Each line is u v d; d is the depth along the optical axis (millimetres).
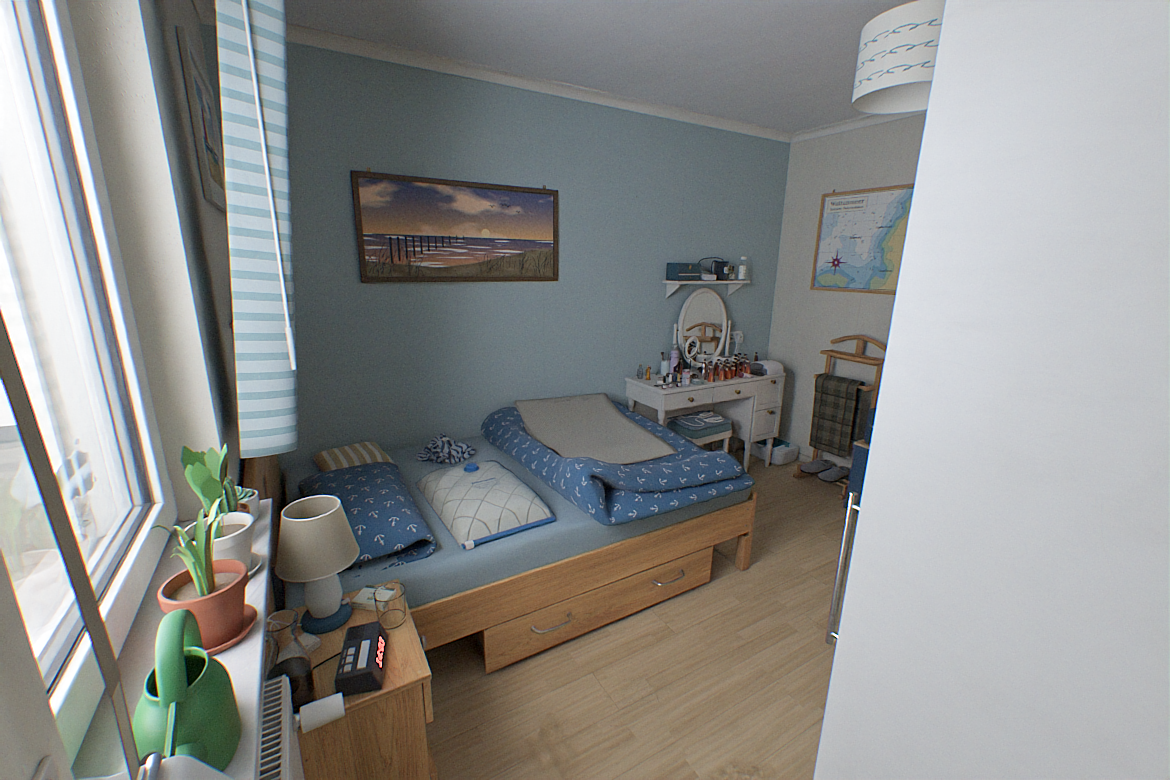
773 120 3358
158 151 1032
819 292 3692
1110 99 439
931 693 632
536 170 2803
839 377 3357
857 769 738
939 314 575
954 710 611
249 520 1014
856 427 3337
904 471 630
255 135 1158
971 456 564
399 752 1187
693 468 2180
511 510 1896
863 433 3523
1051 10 465
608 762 1563
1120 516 464
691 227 3456
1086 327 469
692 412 3646
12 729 330
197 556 776
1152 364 436
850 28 2039
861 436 3538
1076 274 471
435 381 2780
